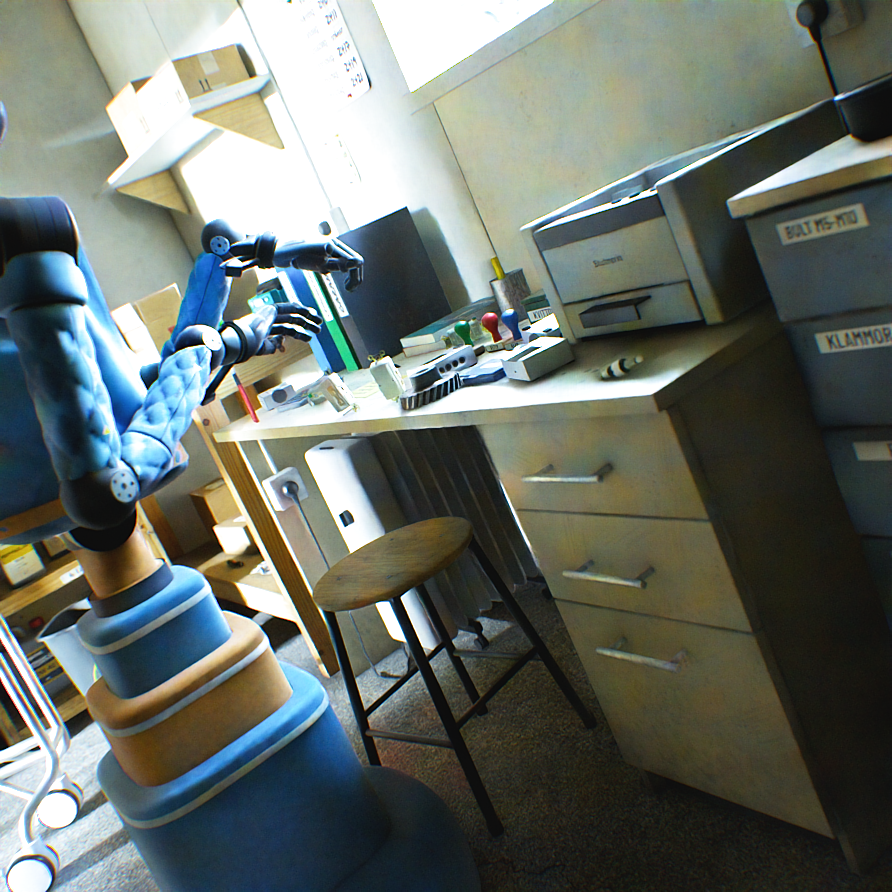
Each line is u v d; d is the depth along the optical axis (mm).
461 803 1953
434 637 2459
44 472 1325
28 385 1253
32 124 3563
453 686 2425
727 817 1610
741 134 1547
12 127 3528
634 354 1429
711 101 1722
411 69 2338
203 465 3849
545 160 2103
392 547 1985
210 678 1494
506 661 2432
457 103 2235
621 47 1816
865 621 1409
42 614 3539
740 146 1365
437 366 1848
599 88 1900
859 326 1129
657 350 1394
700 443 1255
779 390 1331
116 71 3583
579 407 1323
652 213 1362
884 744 1424
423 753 2190
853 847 1384
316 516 2658
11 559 3173
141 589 1513
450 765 2099
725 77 1679
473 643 2603
